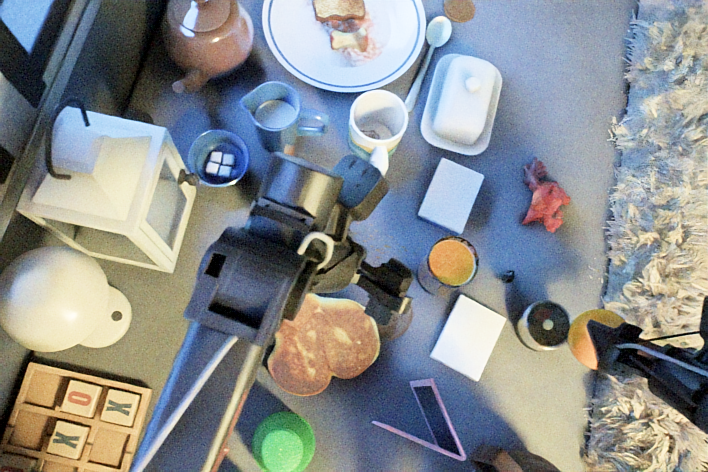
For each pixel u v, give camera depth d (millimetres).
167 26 834
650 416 800
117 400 767
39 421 767
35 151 683
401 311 531
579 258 903
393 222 891
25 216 705
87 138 606
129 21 852
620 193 928
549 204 879
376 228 887
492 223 905
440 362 843
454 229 870
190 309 392
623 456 782
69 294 620
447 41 983
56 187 622
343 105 935
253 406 805
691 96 917
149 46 949
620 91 987
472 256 802
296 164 452
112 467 758
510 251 896
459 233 879
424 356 843
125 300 811
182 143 894
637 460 781
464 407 830
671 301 824
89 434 762
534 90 973
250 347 396
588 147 954
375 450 804
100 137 610
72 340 639
